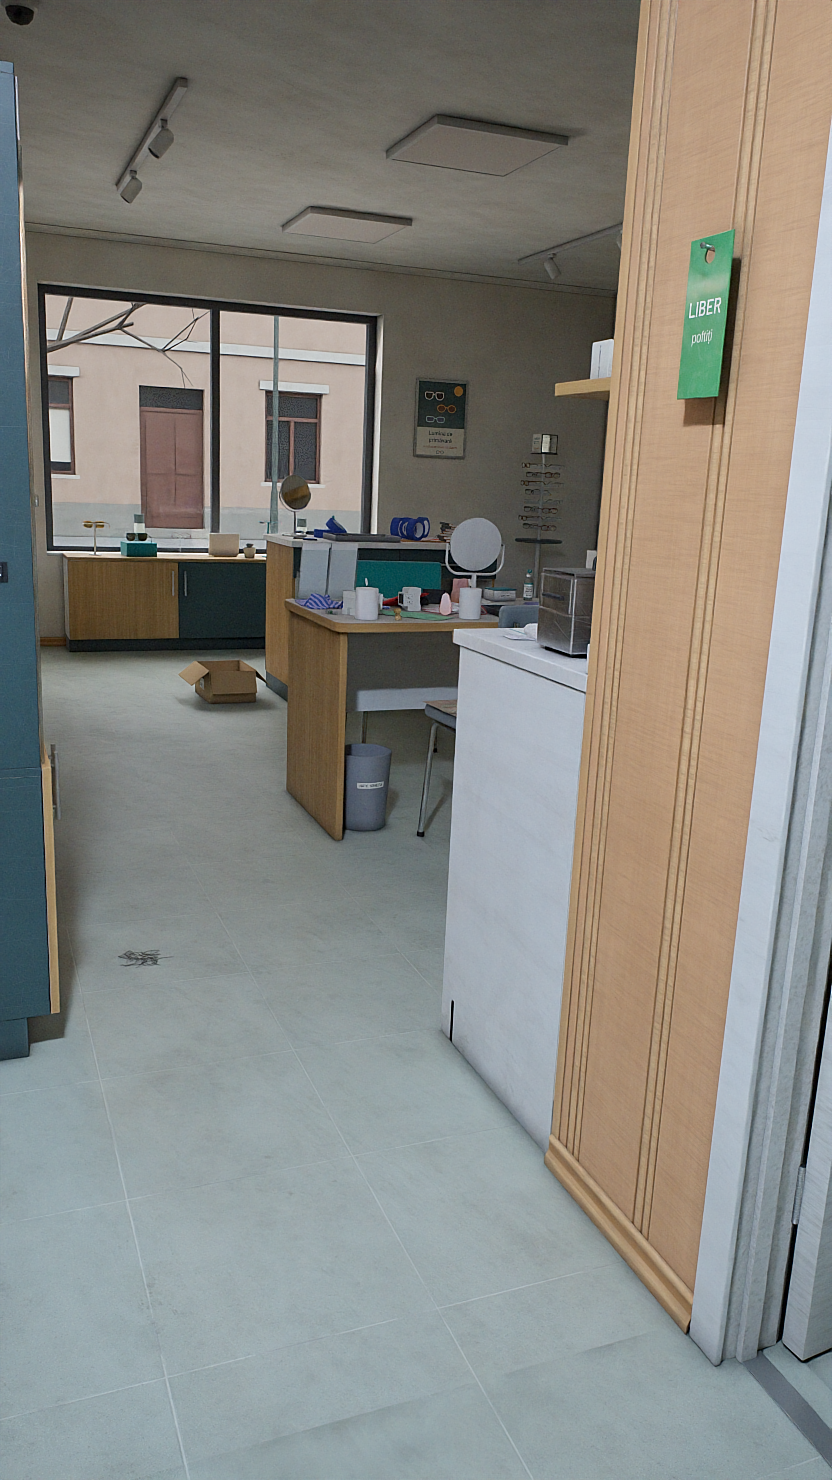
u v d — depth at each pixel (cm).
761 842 141.5
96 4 352.1
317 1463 138.6
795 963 143.2
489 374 813.7
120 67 407.1
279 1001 258.9
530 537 856.4
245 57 392.1
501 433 827.8
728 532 146.5
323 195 582.4
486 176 532.8
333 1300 166.0
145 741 497.5
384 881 338.3
